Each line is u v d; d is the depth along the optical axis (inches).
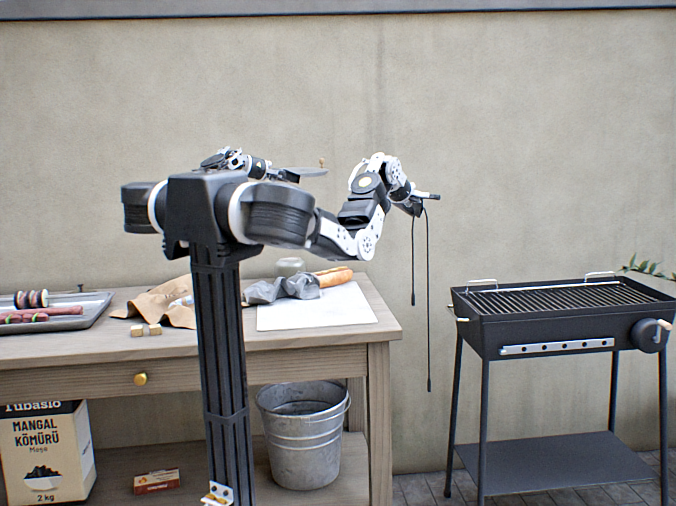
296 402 79.31
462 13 79.29
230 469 45.67
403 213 83.83
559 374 91.56
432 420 90.75
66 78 75.56
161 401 85.43
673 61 83.74
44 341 61.38
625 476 75.69
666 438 74.12
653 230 88.51
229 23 76.38
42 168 77.39
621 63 82.98
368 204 47.50
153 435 86.32
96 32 74.88
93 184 78.48
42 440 68.92
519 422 92.45
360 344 62.48
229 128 78.96
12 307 72.76
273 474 74.22
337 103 79.84
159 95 77.18
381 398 63.71
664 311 70.81
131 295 76.67
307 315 65.93
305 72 78.60
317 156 80.95
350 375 63.05
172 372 60.85
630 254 88.87
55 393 59.95
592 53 82.26
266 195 38.21
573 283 81.29
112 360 58.47
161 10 74.47
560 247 87.43
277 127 79.61
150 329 61.61
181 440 86.95
